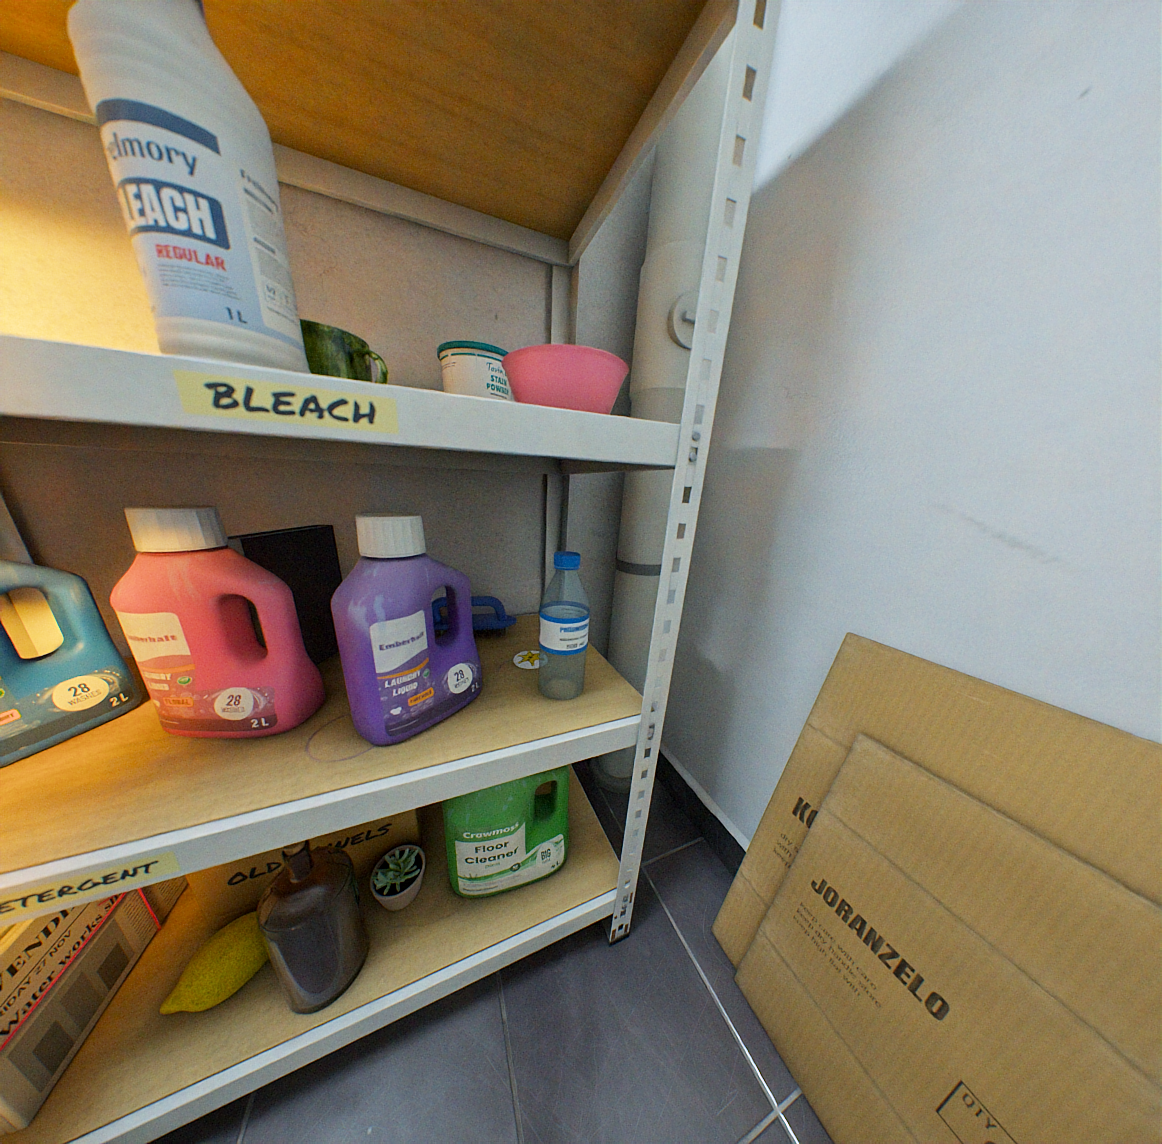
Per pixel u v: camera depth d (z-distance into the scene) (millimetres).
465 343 437
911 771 369
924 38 348
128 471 468
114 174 198
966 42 322
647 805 474
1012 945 298
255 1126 390
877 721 408
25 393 169
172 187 197
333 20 298
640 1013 487
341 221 471
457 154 415
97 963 385
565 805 566
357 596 309
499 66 326
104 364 175
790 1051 443
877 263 396
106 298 416
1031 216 296
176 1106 336
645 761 442
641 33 298
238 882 457
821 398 462
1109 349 267
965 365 338
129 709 391
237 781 311
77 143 377
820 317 456
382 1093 414
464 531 662
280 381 202
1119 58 255
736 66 238
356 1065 433
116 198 397
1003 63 303
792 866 466
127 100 184
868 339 409
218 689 347
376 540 315
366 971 433
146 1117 330
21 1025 319
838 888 416
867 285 406
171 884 485
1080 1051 265
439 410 237
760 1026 479
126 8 175
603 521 770
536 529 716
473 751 357
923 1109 334
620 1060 446
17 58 335
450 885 529
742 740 630
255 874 463
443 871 547
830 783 444
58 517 457
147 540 302
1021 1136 284
